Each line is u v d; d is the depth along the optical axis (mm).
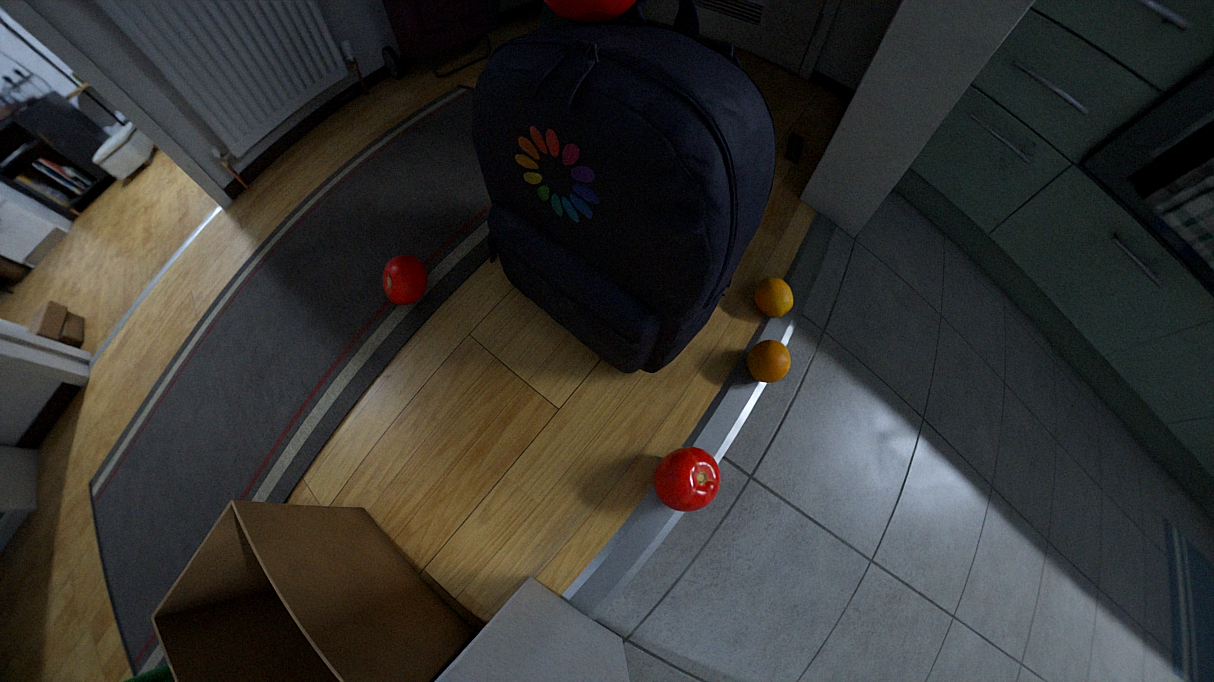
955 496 434
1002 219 505
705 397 526
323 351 542
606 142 225
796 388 530
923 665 311
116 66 292
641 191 242
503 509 460
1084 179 303
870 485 460
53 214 819
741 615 394
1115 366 401
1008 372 535
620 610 404
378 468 473
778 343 492
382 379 530
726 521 453
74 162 819
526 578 421
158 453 426
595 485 476
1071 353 528
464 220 652
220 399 493
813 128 848
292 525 265
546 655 234
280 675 211
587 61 196
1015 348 563
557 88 213
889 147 449
